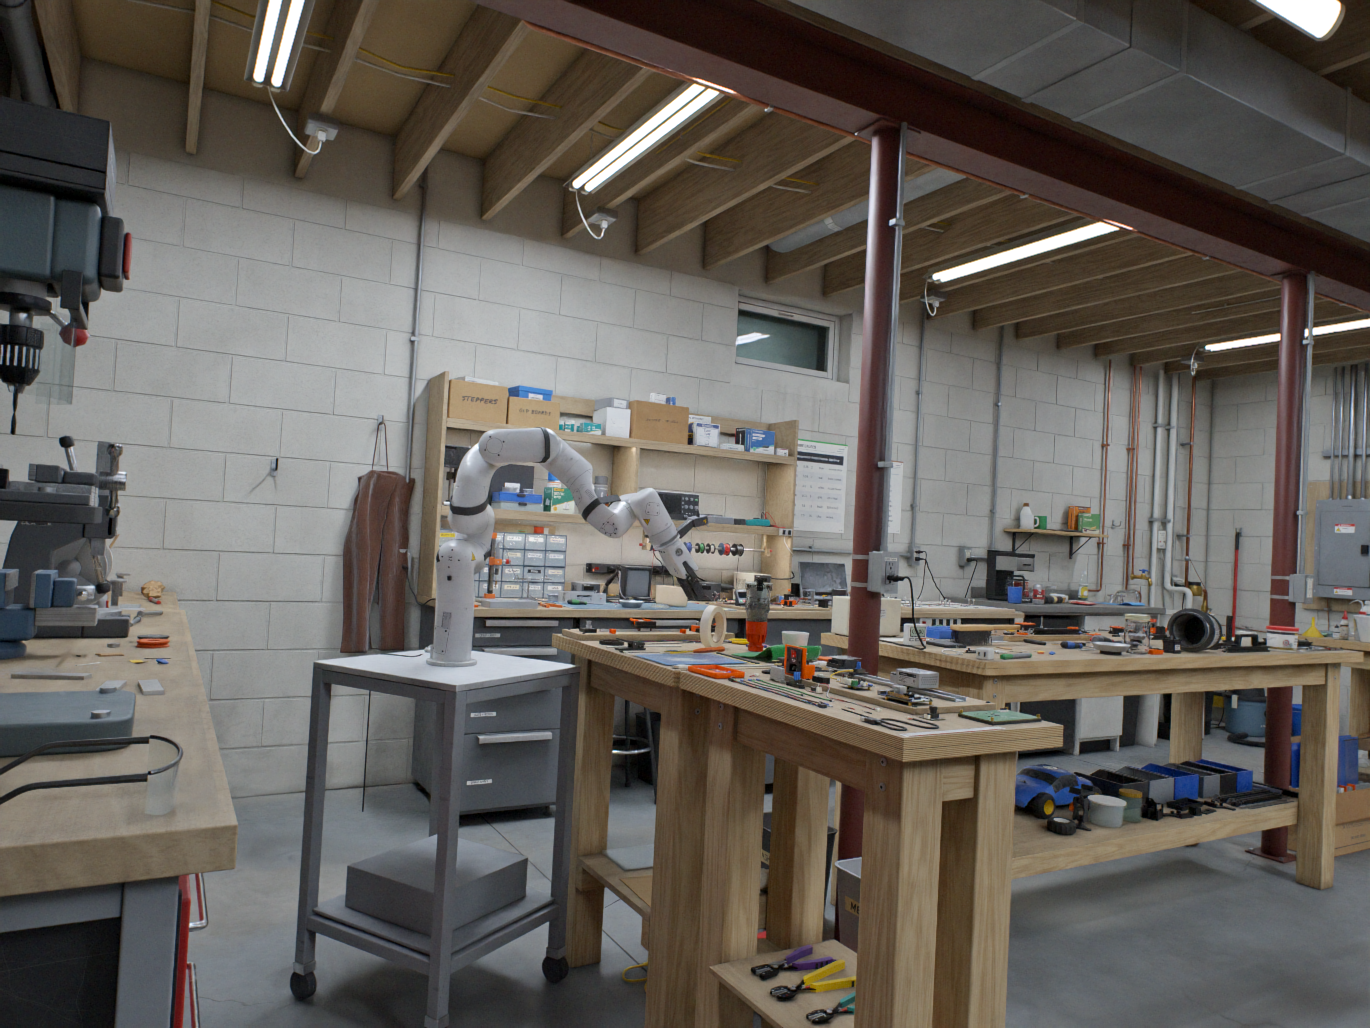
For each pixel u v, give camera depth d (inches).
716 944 73.48
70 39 125.04
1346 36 102.58
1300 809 135.83
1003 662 97.09
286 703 153.35
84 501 38.55
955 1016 60.44
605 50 105.91
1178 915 120.39
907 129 105.36
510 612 141.64
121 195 141.41
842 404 211.80
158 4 111.77
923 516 224.45
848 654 105.09
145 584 136.31
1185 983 100.73
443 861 78.84
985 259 176.88
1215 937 113.81
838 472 211.16
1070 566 251.53
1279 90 100.74
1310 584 145.93
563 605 152.99
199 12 105.02
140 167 142.64
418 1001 88.30
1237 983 101.40
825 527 209.36
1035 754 216.10
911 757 54.21
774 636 168.69
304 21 105.78
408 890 84.41
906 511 221.90
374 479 158.32
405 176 152.49
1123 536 262.85
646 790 167.21
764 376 201.15
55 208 38.83
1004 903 61.02
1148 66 91.08
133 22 128.50
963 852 60.66
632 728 185.35
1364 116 109.94
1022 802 120.31
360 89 144.72
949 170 133.46
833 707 63.16
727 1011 73.16
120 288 42.25
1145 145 108.17
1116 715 223.27
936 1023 61.82
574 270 178.69
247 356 150.34
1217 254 142.42
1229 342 231.07
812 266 187.26
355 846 130.05
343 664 87.13
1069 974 101.44
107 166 38.93
